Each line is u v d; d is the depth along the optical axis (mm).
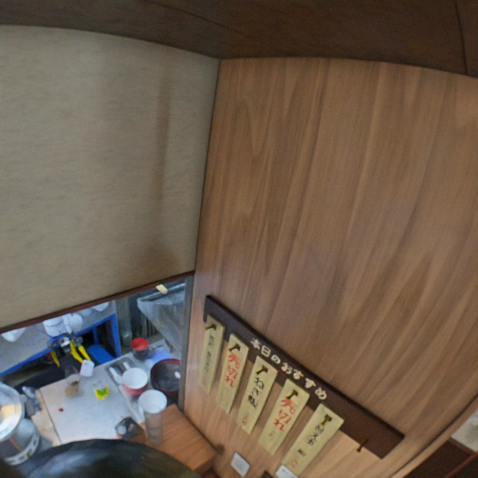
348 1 193
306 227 507
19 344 1492
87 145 461
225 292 715
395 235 390
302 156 483
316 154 462
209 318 745
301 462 579
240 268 657
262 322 638
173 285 2967
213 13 287
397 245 390
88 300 588
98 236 551
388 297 414
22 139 375
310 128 458
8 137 357
